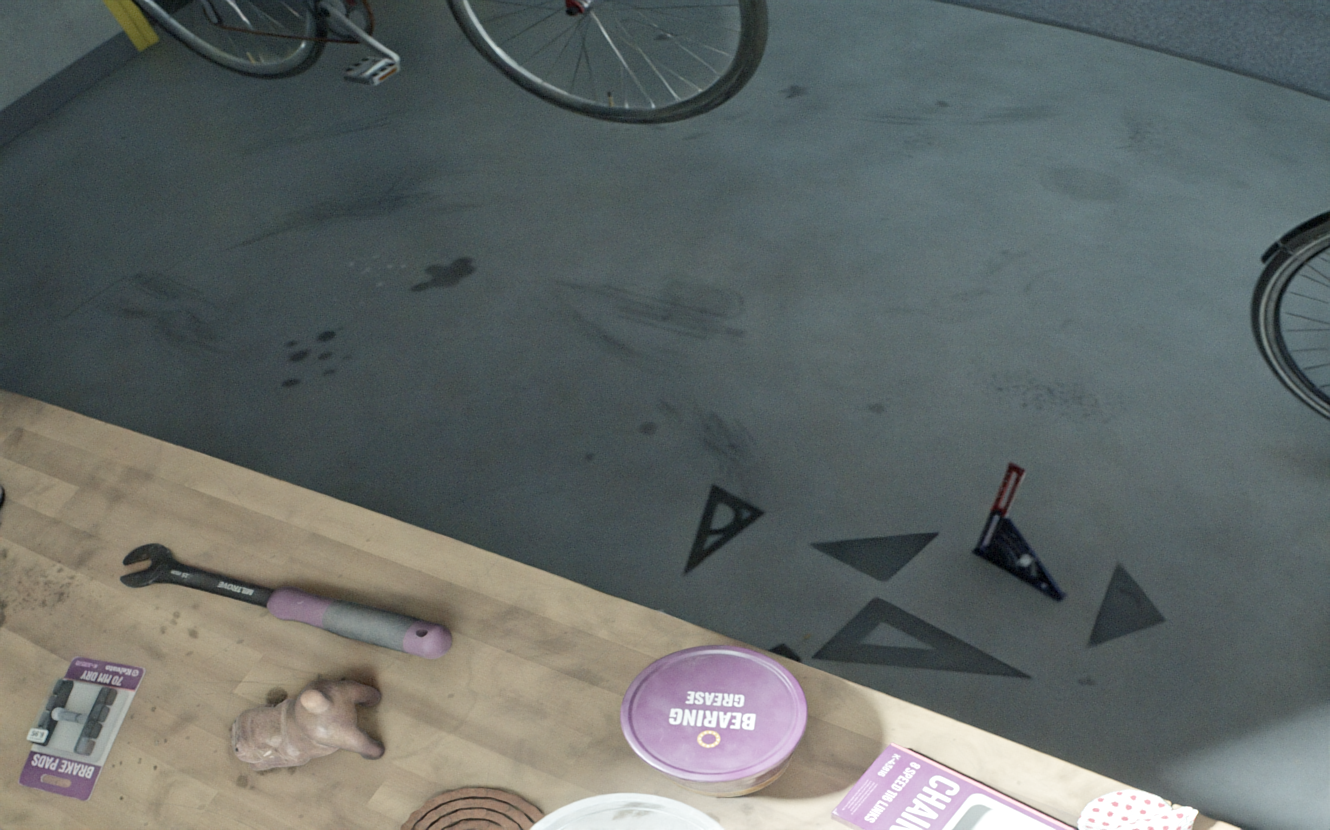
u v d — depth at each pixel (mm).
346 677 726
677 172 2119
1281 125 2252
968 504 1798
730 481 1812
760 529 1778
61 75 2288
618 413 1864
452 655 732
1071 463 1831
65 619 745
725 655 642
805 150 2150
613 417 1861
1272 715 1671
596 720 716
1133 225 2068
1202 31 2427
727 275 1990
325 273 2019
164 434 1869
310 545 764
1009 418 1864
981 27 2396
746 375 1895
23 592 754
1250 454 1847
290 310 1980
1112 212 2083
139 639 738
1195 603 1738
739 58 1428
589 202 2082
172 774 701
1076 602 1736
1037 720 1665
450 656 732
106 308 2014
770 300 1964
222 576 742
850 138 2170
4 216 2167
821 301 1964
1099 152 2169
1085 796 700
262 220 2101
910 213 2065
